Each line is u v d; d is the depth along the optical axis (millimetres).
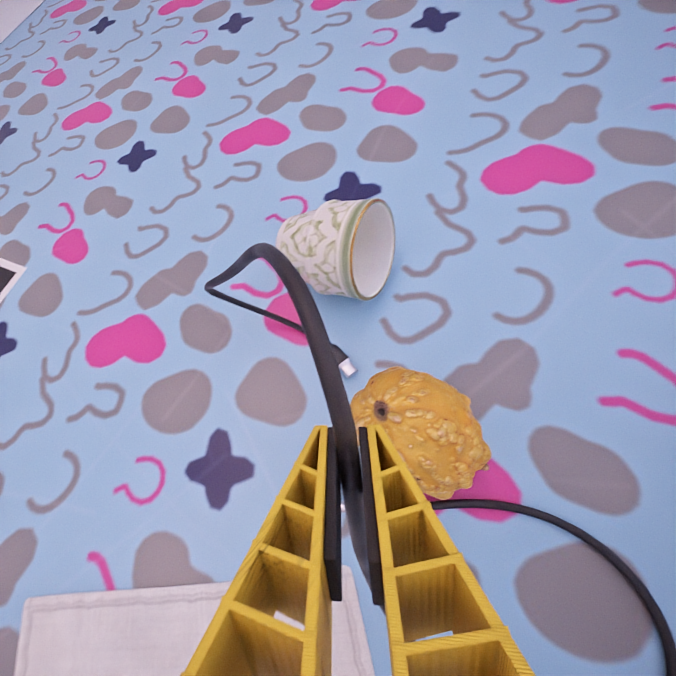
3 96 585
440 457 173
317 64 425
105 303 346
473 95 347
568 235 266
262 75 442
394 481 72
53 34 642
